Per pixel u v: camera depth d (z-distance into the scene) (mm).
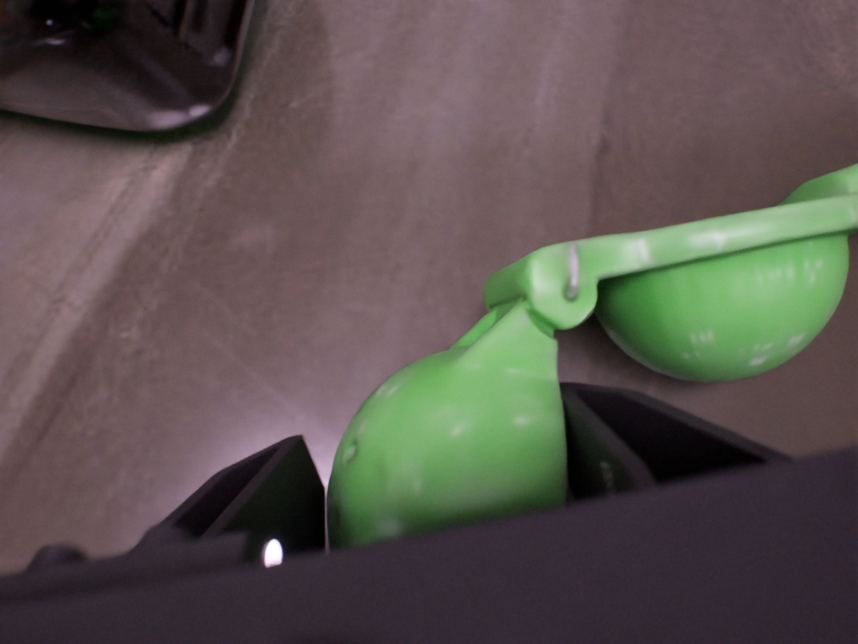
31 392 146
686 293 94
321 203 158
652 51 167
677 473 77
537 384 86
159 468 138
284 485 81
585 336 142
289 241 155
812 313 93
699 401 136
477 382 85
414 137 162
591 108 162
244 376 144
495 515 73
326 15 178
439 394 85
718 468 71
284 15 179
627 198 153
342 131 164
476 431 78
